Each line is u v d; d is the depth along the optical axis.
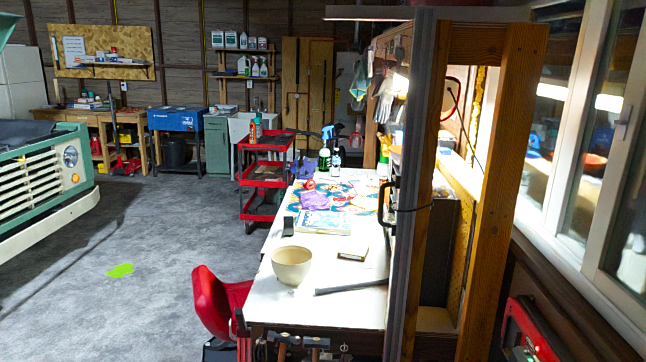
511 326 1.003
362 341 1.325
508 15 1.043
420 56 0.999
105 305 2.852
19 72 5.374
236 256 3.580
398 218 1.125
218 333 1.943
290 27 5.537
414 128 1.048
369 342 1.324
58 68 5.814
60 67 5.861
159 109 5.415
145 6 5.644
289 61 5.654
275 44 5.699
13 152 2.694
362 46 2.761
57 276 3.184
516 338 0.955
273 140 4.153
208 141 5.503
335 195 2.490
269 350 2.254
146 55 5.743
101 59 5.524
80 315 2.739
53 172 3.191
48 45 5.877
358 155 5.353
